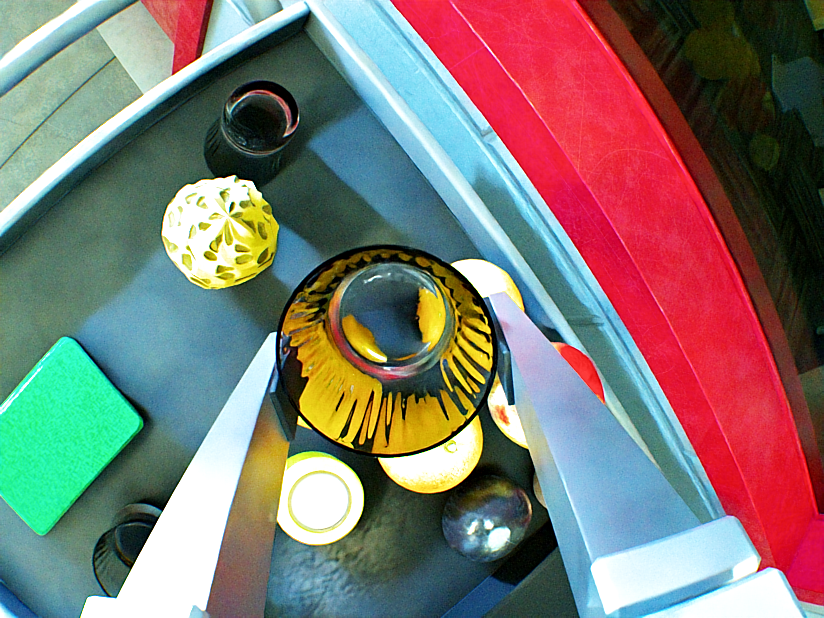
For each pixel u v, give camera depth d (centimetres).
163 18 100.6
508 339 13.7
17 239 26.3
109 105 100.8
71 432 25.9
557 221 45.8
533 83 37.0
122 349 29.3
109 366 28.9
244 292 33.0
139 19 103.1
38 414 25.1
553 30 38.6
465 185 37.6
